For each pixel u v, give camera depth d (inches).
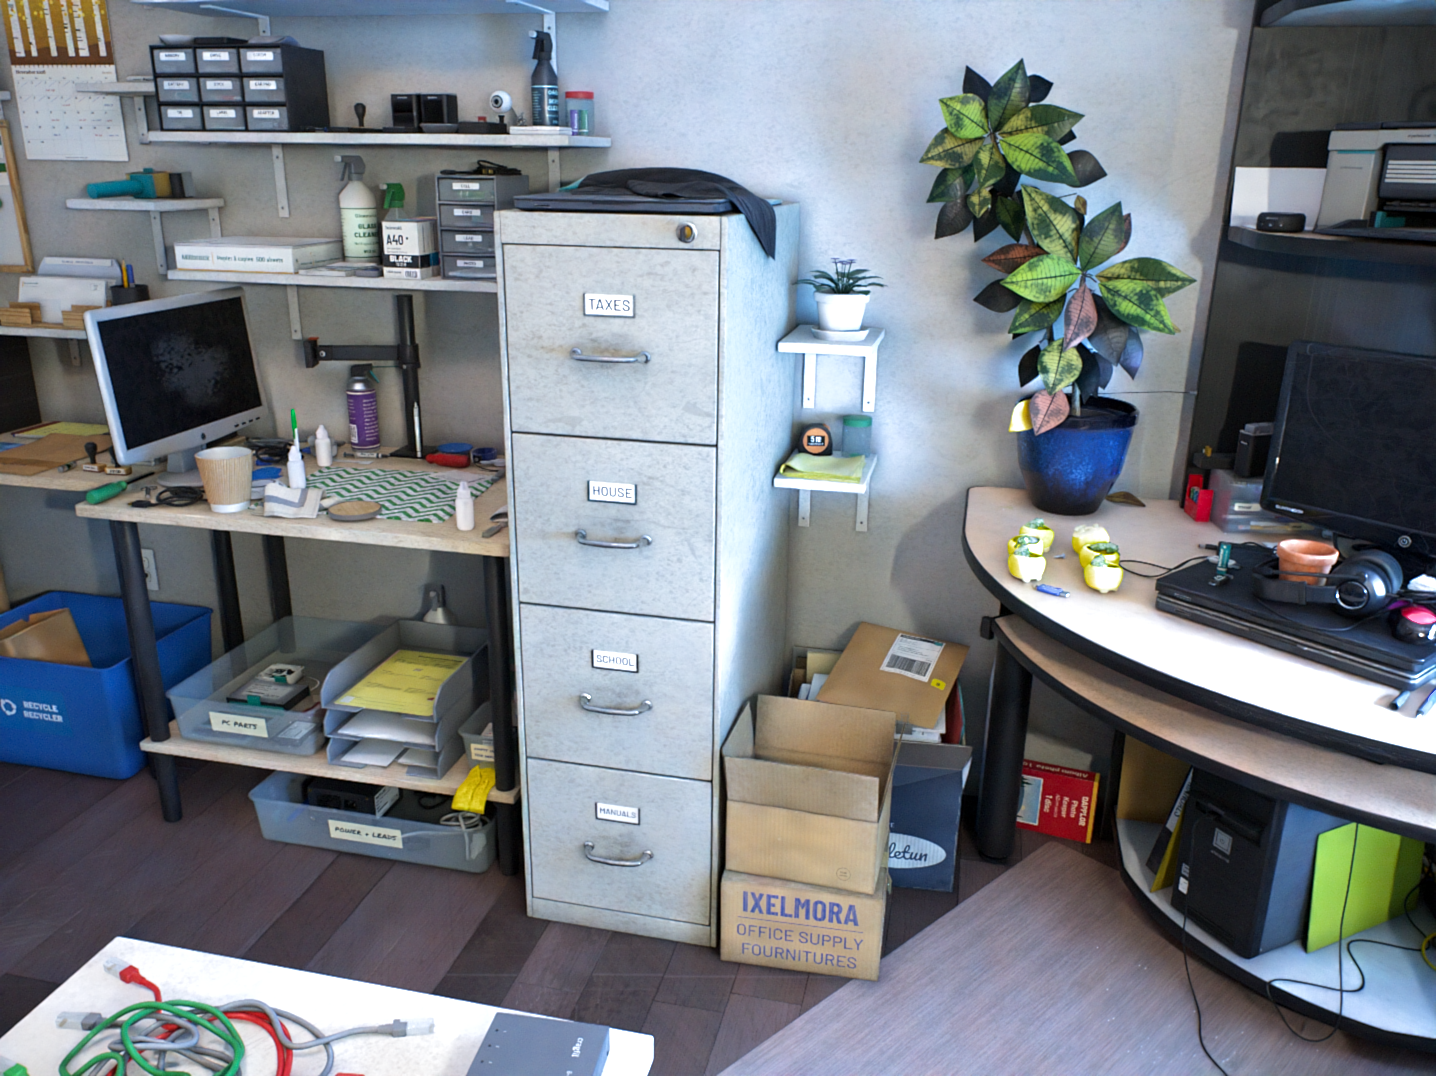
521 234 70.84
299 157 101.43
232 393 99.78
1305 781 59.80
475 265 91.29
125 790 104.19
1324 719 56.18
